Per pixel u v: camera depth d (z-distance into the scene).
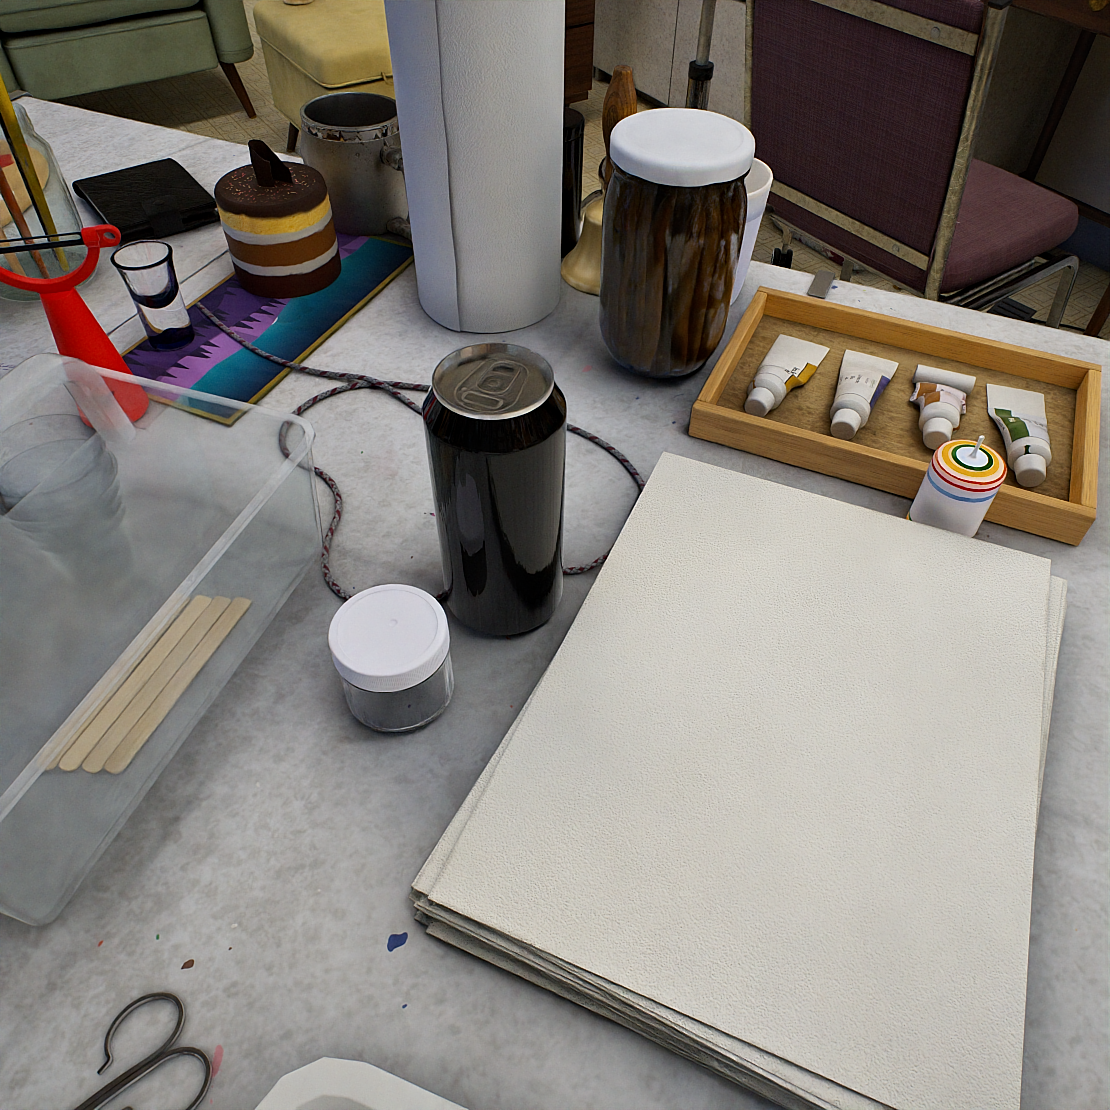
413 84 0.557
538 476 0.395
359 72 2.108
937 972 0.340
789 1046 0.322
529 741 0.406
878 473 0.553
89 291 0.709
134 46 2.430
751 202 0.630
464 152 0.575
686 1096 0.332
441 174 0.589
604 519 0.541
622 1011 0.342
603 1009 0.346
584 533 0.533
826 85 1.194
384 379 0.635
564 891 0.359
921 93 1.084
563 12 0.556
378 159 0.723
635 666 0.436
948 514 0.505
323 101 0.750
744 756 0.403
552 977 0.354
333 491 0.551
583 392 0.628
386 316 0.692
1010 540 0.534
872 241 1.286
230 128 2.688
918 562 0.487
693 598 0.467
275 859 0.392
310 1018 0.348
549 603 0.470
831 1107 0.311
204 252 0.754
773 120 1.310
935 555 0.491
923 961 0.343
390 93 2.187
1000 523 0.542
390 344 0.665
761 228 2.307
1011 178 1.481
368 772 0.422
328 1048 0.341
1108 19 1.489
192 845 0.396
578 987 0.341
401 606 0.423
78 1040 0.342
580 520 0.540
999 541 0.534
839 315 0.664
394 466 0.572
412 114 0.573
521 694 0.454
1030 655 0.444
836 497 0.558
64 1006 0.350
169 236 0.772
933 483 0.503
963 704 0.424
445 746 0.432
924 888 0.363
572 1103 0.330
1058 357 0.623
